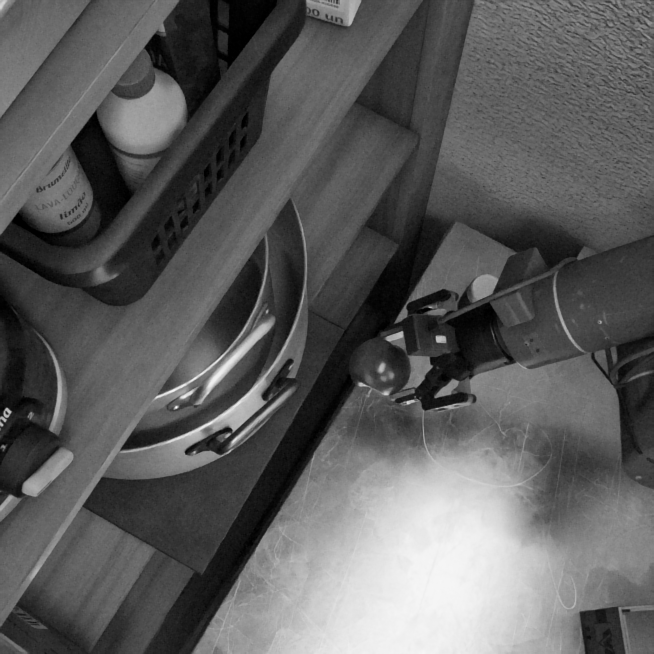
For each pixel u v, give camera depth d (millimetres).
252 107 819
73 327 853
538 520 1354
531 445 1385
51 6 454
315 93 925
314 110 920
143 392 836
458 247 1474
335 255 1285
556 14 1138
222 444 1005
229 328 1239
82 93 481
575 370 1419
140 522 1173
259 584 1323
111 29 491
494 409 1400
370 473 1370
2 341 695
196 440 1060
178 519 1175
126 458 1051
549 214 1546
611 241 1517
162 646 1859
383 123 1344
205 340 1234
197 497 1183
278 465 1965
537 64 1237
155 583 1525
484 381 1412
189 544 1166
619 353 1073
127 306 859
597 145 1319
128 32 491
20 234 664
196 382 1021
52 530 800
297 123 915
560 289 1027
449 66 1264
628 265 985
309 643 1301
